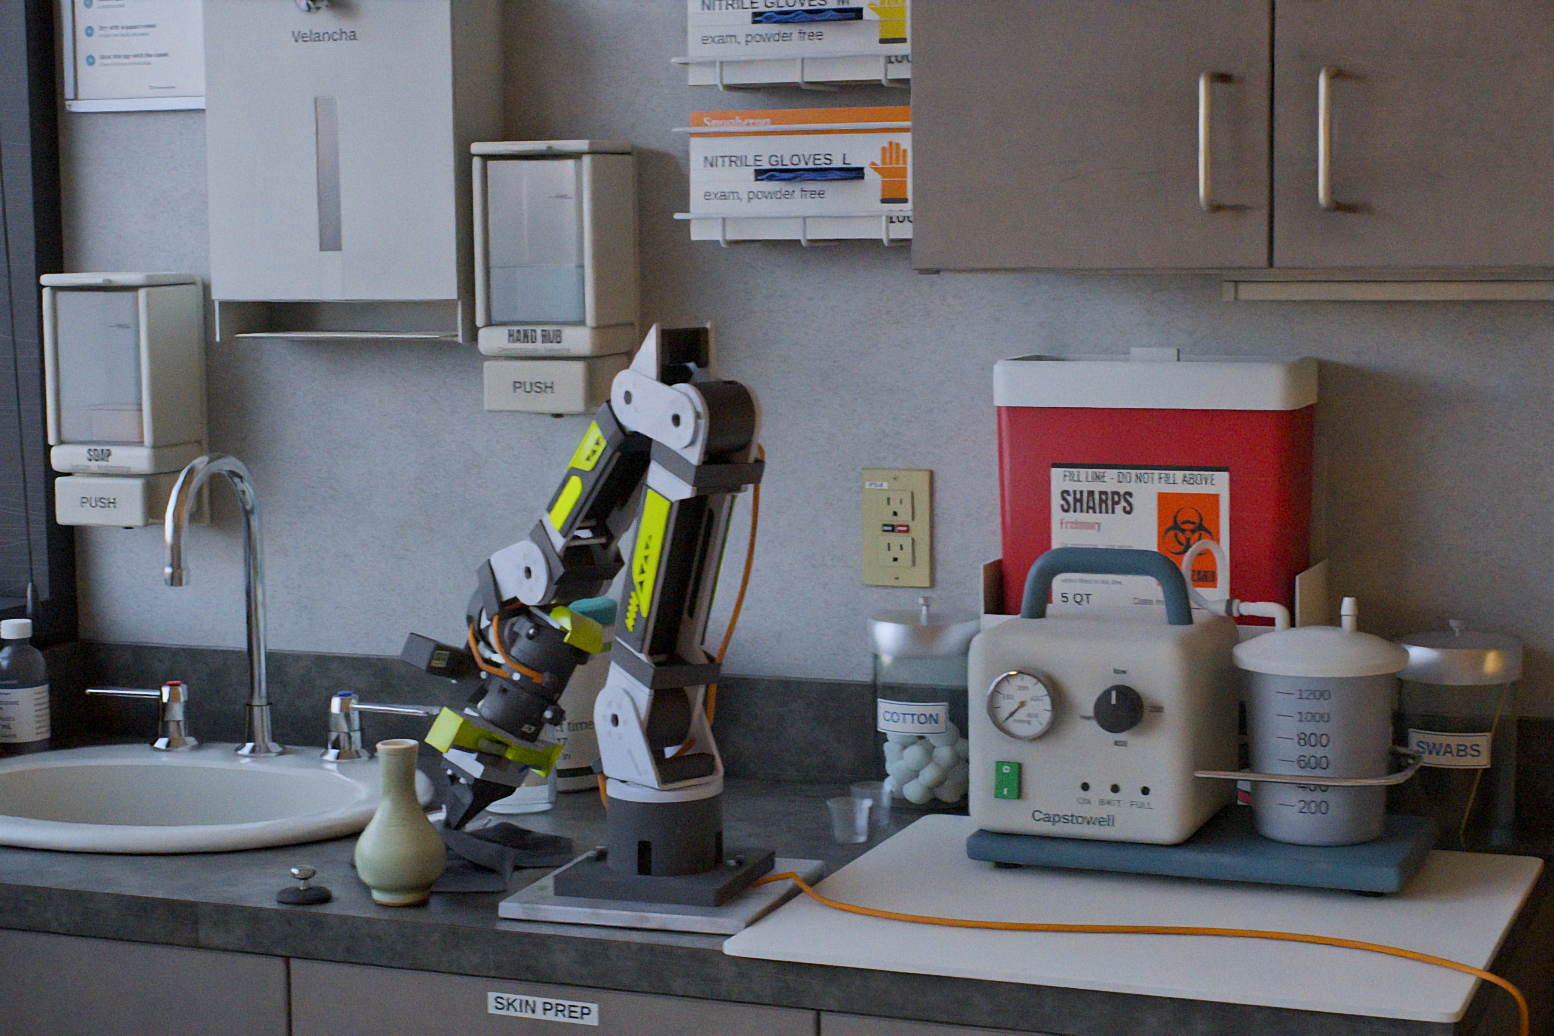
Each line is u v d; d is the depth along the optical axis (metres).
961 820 2.528
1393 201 2.170
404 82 2.728
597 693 2.711
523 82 2.803
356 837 2.529
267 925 2.280
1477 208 2.147
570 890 2.242
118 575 3.045
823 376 2.715
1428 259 2.164
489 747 2.347
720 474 2.187
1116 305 2.600
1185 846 2.283
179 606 3.020
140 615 3.040
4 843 2.503
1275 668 2.254
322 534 2.944
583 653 2.377
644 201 2.767
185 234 2.969
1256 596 2.454
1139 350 2.522
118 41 2.969
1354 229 2.183
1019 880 2.301
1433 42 2.146
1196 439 2.456
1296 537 2.470
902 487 2.692
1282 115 2.195
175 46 2.944
